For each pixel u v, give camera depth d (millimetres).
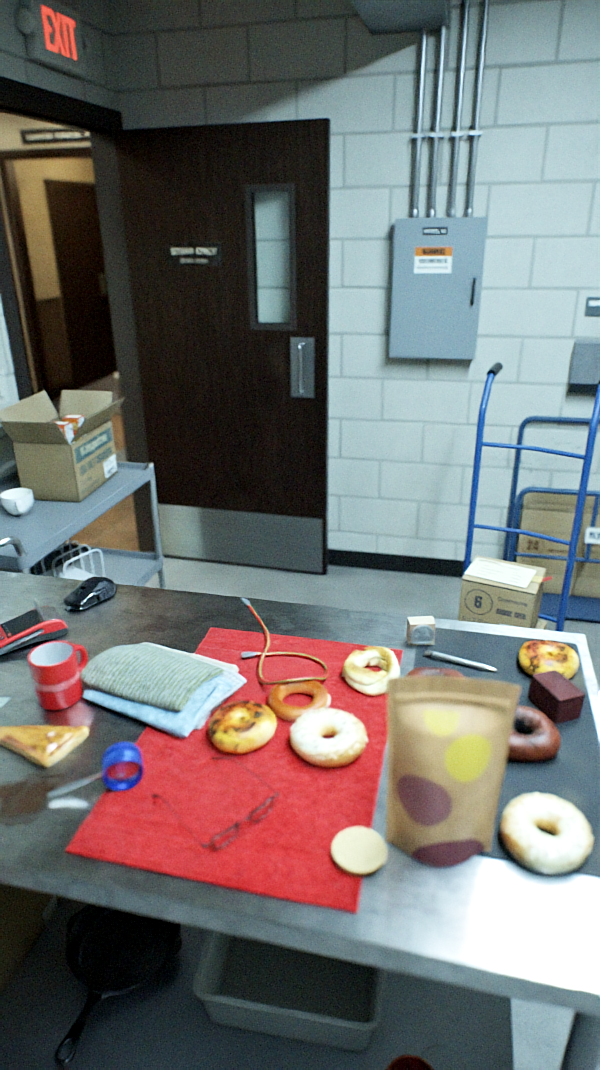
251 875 900
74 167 7346
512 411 3151
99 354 8158
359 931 831
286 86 2839
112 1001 1398
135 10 2857
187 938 1519
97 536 4097
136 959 1473
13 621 1430
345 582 3524
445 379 3164
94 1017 1370
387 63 2723
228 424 3388
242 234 3005
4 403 2436
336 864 912
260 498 3506
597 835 950
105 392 2404
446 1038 1324
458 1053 1300
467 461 3295
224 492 3549
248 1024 1326
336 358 3244
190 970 1453
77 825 985
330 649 1371
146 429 3524
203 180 2958
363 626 1454
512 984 790
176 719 1146
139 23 2872
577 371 2949
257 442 3385
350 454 3420
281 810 997
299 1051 1308
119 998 1403
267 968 1450
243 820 952
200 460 3511
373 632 1432
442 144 2792
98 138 3053
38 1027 1355
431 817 877
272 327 3130
